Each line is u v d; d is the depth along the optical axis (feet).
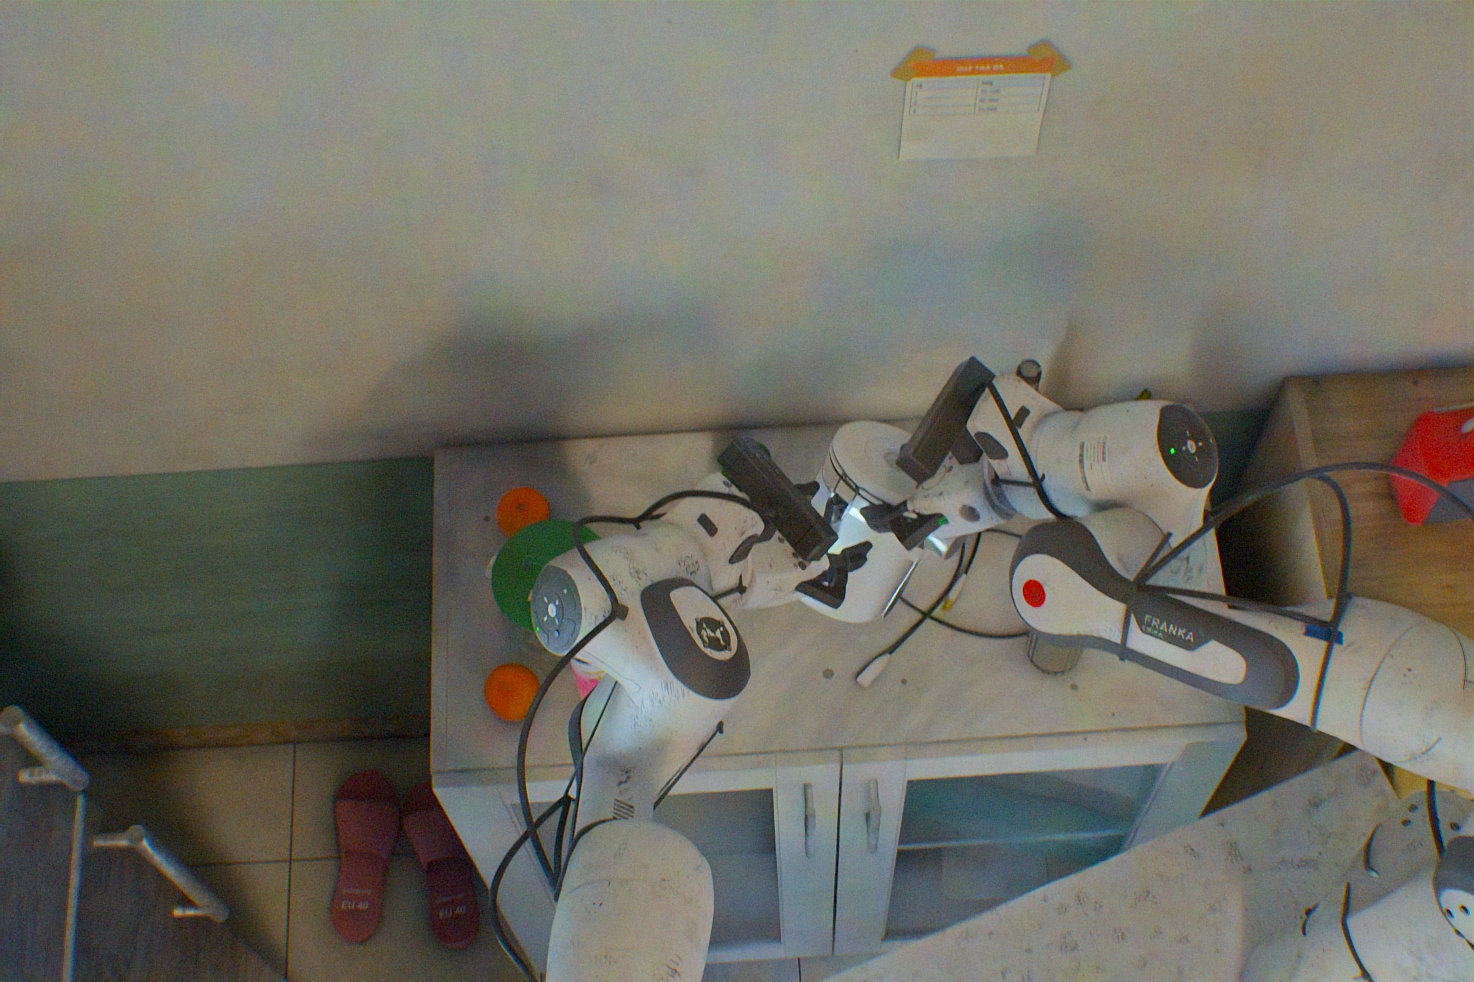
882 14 5.580
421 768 10.596
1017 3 5.571
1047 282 6.930
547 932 9.110
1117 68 5.866
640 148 6.082
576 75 5.745
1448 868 4.628
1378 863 5.665
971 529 5.754
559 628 5.135
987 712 7.224
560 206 6.335
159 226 6.287
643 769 5.271
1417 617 4.798
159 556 8.475
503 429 7.660
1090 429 5.315
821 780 7.305
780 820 7.728
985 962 6.778
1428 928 5.247
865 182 6.322
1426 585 7.236
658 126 5.988
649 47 5.651
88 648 9.340
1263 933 6.804
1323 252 6.854
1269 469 7.929
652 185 6.263
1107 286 6.977
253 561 8.577
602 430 7.713
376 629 9.334
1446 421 6.957
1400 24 5.742
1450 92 6.055
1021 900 6.870
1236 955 6.773
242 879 10.341
